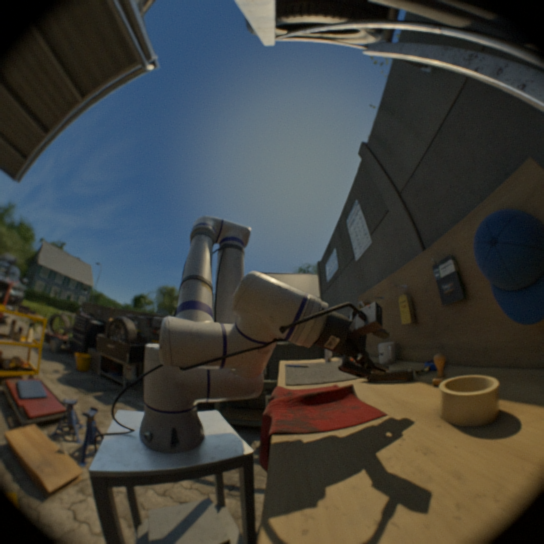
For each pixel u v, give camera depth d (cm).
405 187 60.6
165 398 29.2
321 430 18.4
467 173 26.7
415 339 49.7
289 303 28.3
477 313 24.3
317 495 6.7
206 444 29.1
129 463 14.2
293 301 28.6
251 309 29.0
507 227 12.6
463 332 28.1
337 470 9.5
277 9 14.1
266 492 7.4
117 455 14.6
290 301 28.5
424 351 43.4
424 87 27.4
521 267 10.6
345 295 156.1
